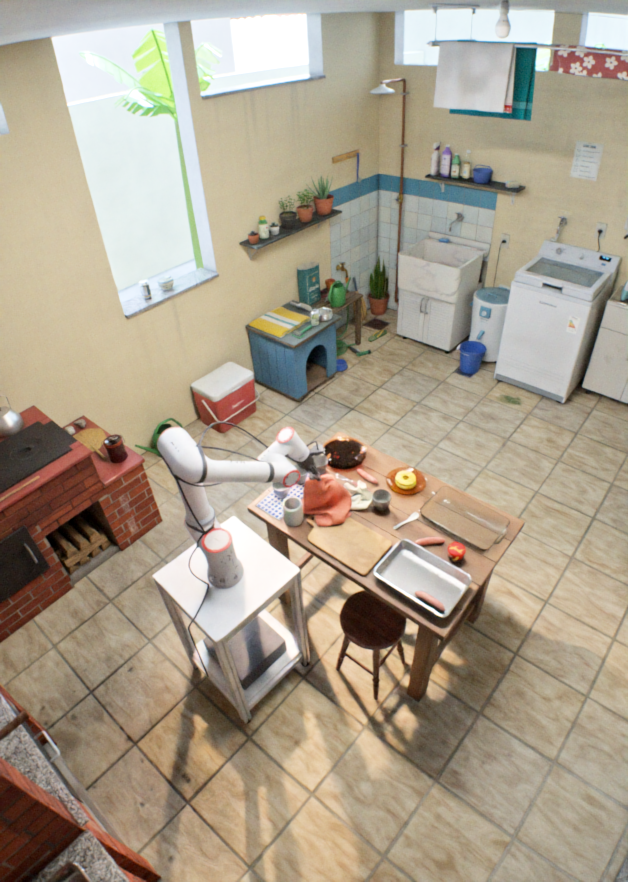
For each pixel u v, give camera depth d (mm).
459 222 4500
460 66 2588
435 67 3901
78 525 3132
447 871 1874
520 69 2565
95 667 2638
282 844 1992
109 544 3184
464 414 4072
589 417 3956
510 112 2586
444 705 2400
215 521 2074
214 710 2445
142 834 2033
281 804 2113
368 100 4262
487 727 2303
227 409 3970
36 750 1492
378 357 4790
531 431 3870
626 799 1997
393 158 4585
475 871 1864
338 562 2154
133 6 1317
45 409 3184
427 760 2215
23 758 1473
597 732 2232
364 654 2626
